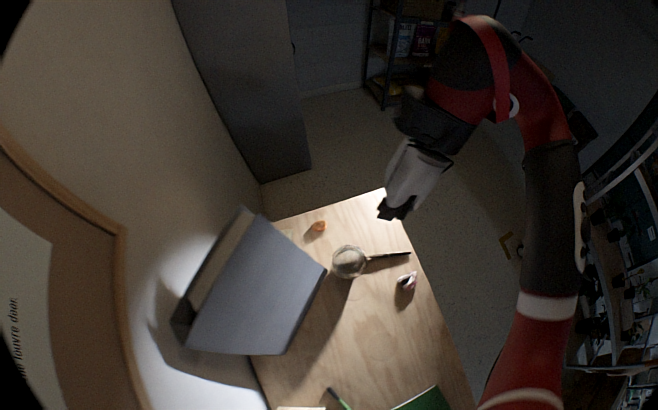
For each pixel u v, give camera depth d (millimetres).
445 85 188
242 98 927
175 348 232
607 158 1201
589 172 1563
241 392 328
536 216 177
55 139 83
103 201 187
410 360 463
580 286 118
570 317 111
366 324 522
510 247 1340
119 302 153
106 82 183
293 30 1437
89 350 64
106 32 137
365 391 418
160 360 181
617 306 369
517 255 1303
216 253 335
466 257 1324
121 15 160
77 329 63
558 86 1653
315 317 531
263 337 378
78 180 134
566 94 1575
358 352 481
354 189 1590
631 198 858
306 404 393
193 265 423
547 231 157
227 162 944
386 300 556
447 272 1278
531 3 1279
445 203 1537
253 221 336
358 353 480
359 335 507
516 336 156
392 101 1984
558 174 155
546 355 106
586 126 1250
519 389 84
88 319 88
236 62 749
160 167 384
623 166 947
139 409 74
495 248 1345
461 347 1012
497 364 157
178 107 509
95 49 125
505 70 142
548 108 167
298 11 1291
